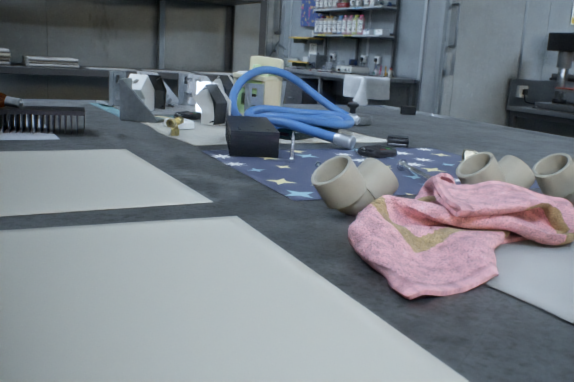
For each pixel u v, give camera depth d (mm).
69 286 384
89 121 1161
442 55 4361
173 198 618
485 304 399
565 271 470
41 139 921
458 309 388
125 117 1204
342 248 495
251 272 427
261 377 291
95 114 1275
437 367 311
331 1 7975
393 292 409
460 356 326
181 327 338
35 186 632
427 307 388
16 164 733
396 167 872
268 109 1266
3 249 442
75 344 312
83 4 3266
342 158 586
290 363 306
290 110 1296
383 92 6687
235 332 336
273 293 393
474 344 341
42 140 918
